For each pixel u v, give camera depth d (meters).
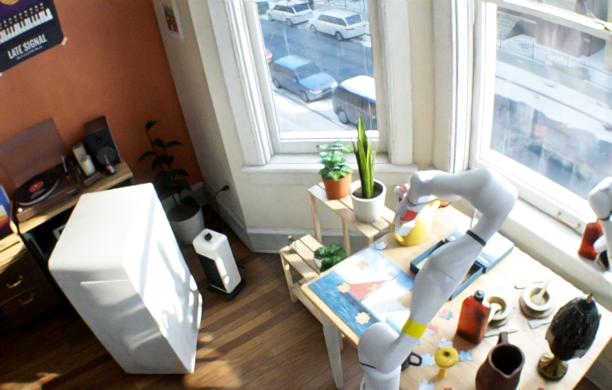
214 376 2.083
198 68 2.133
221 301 2.486
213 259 2.308
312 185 2.386
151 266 1.841
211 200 3.169
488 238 0.895
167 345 1.892
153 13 2.388
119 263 1.573
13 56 1.992
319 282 1.534
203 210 3.192
